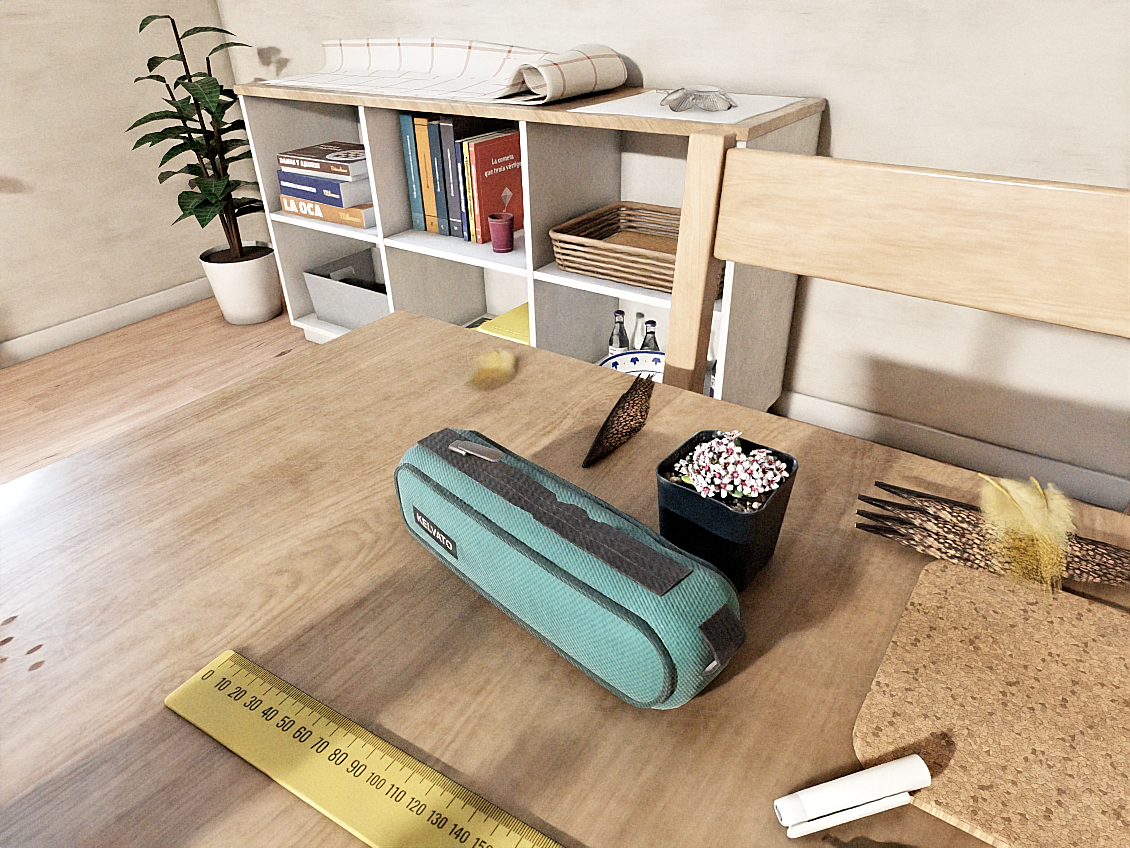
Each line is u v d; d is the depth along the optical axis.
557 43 1.915
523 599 0.330
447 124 1.852
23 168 2.275
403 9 2.149
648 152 1.876
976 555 0.372
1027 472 1.689
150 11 2.435
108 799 0.283
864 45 1.520
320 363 0.605
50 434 2.007
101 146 2.431
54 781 0.290
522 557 0.327
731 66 1.689
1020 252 0.506
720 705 0.312
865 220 0.559
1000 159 1.470
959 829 0.265
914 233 0.542
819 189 0.572
